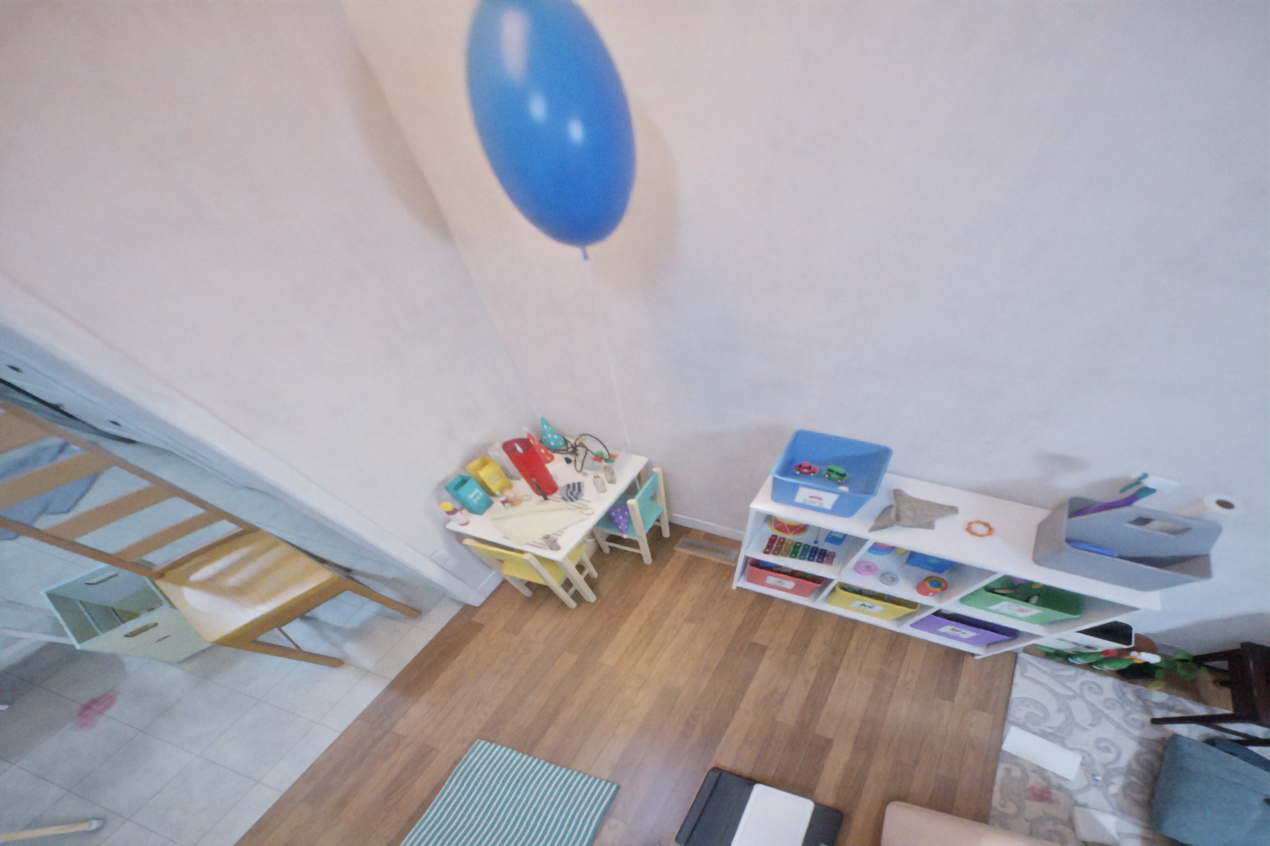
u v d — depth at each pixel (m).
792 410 1.157
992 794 1.419
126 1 0.531
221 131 0.640
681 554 1.913
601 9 0.600
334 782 1.416
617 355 1.175
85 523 1.138
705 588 1.822
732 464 1.459
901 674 1.632
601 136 0.532
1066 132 0.569
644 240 0.870
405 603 1.769
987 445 1.061
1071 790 1.419
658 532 1.977
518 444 1.272
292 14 0.647
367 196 0.827
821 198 0.716
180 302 0.683
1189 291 0.676
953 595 1.293
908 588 1.394
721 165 0.718
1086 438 0.960
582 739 1.496
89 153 0.556
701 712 1.549
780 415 1.187
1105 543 1.030
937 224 0.699
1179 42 0.484
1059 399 0.899
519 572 1.531
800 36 0.566
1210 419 0.841
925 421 1.054
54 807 1.370
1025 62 0.529
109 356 0.641
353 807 1.379
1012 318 0.789
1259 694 1.268
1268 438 0.839
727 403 1.209
